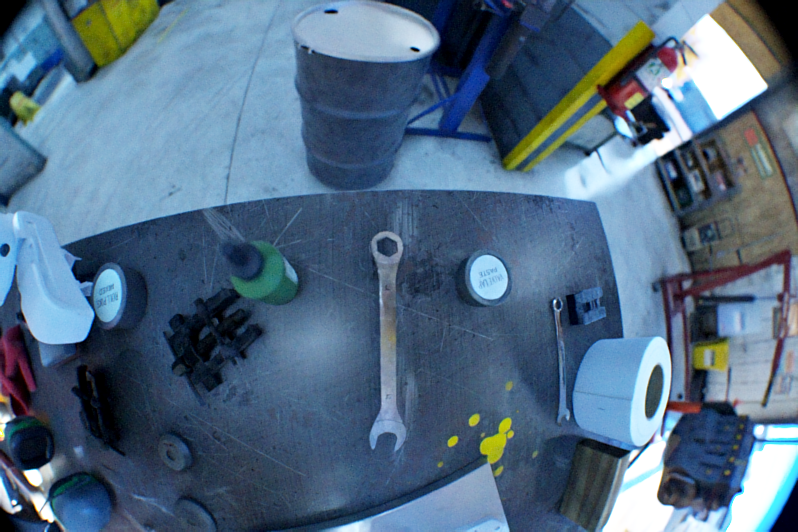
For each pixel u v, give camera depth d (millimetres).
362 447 227
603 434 234
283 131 1204
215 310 207
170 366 199
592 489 208
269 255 169
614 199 1732
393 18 602
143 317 201
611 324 330
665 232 1990
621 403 203
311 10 529
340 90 615
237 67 1242
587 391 264
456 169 1363
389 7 607
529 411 270
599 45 556
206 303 198
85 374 147
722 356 1271
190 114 1109
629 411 189
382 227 278
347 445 224
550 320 301
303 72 597
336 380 237
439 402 252
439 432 245
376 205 282
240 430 204
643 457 1308
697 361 1702
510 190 1420
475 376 265
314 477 209
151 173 994
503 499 238
